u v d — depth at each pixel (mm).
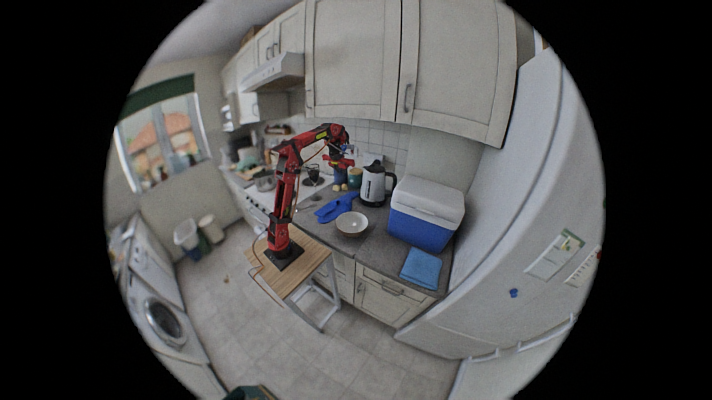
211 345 626
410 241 657
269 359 705
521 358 237
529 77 156
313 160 1339
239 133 1641
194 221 1401
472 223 511
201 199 1442
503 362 327
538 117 157
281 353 768
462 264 452
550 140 131
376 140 931
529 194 200
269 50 600
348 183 1137
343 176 1066
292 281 511
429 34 287
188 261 1247
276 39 536
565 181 107
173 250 1143
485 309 318
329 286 1114
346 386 612
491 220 349
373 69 455
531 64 127
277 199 537
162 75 454
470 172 704
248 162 1366
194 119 1113
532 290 202
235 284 1192
